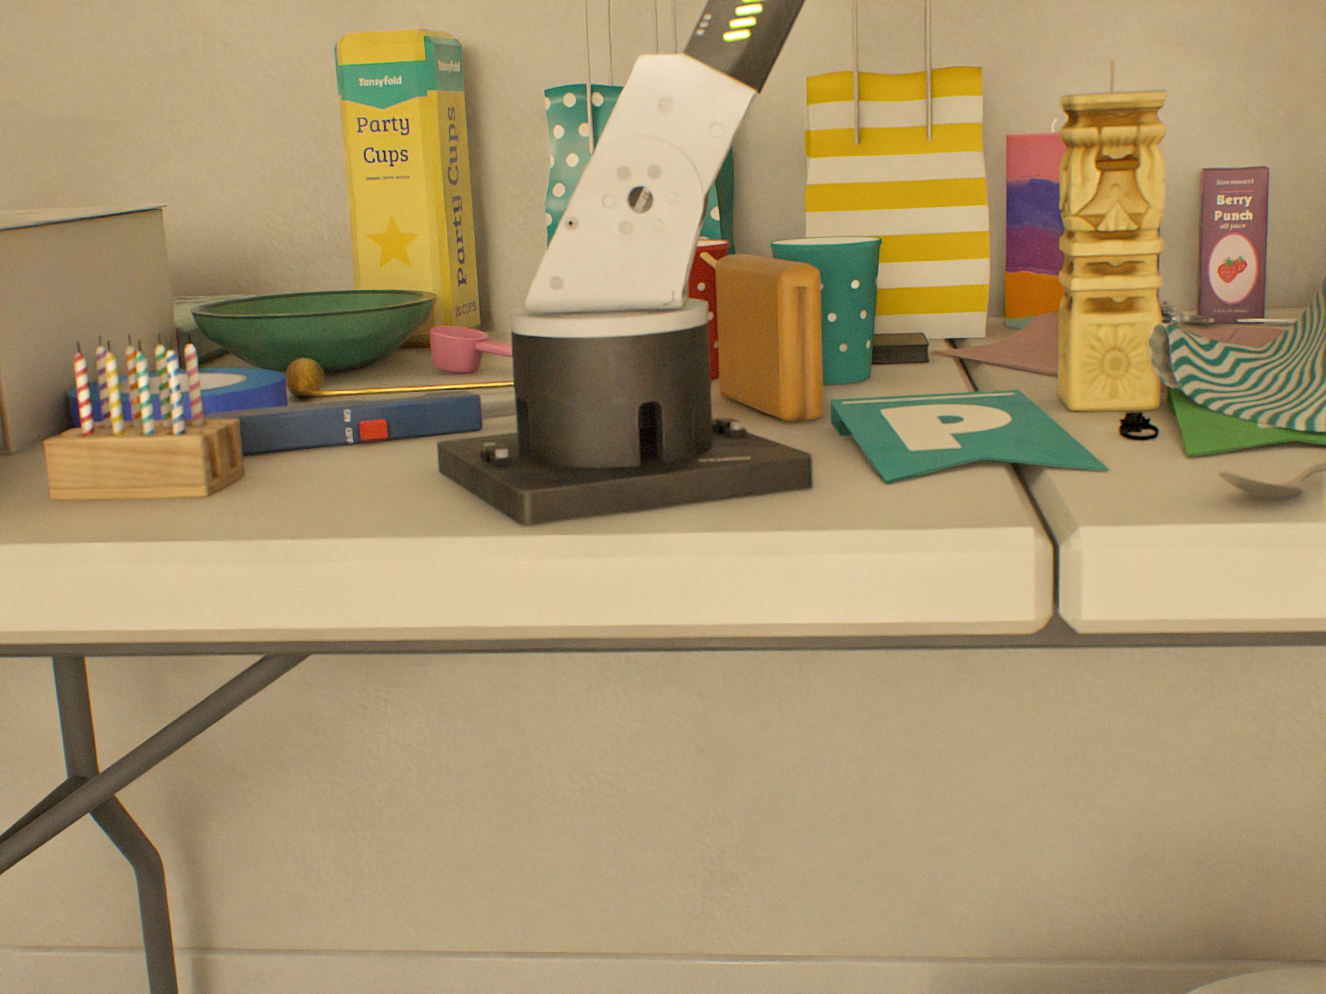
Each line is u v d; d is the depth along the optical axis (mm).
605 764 1538
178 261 1475
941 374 1085
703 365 771
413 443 920
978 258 1253
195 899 1613
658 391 750
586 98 1274
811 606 681
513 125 1418
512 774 1550
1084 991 1521
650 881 1559
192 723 1126
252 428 901
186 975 1615
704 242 1124
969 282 1256
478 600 695
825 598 679
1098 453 813
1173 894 1508
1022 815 1507
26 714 1588
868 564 674
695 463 753
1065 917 1524
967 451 803
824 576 677
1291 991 1037
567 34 1396
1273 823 1484
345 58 1293
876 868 1533
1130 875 1509
